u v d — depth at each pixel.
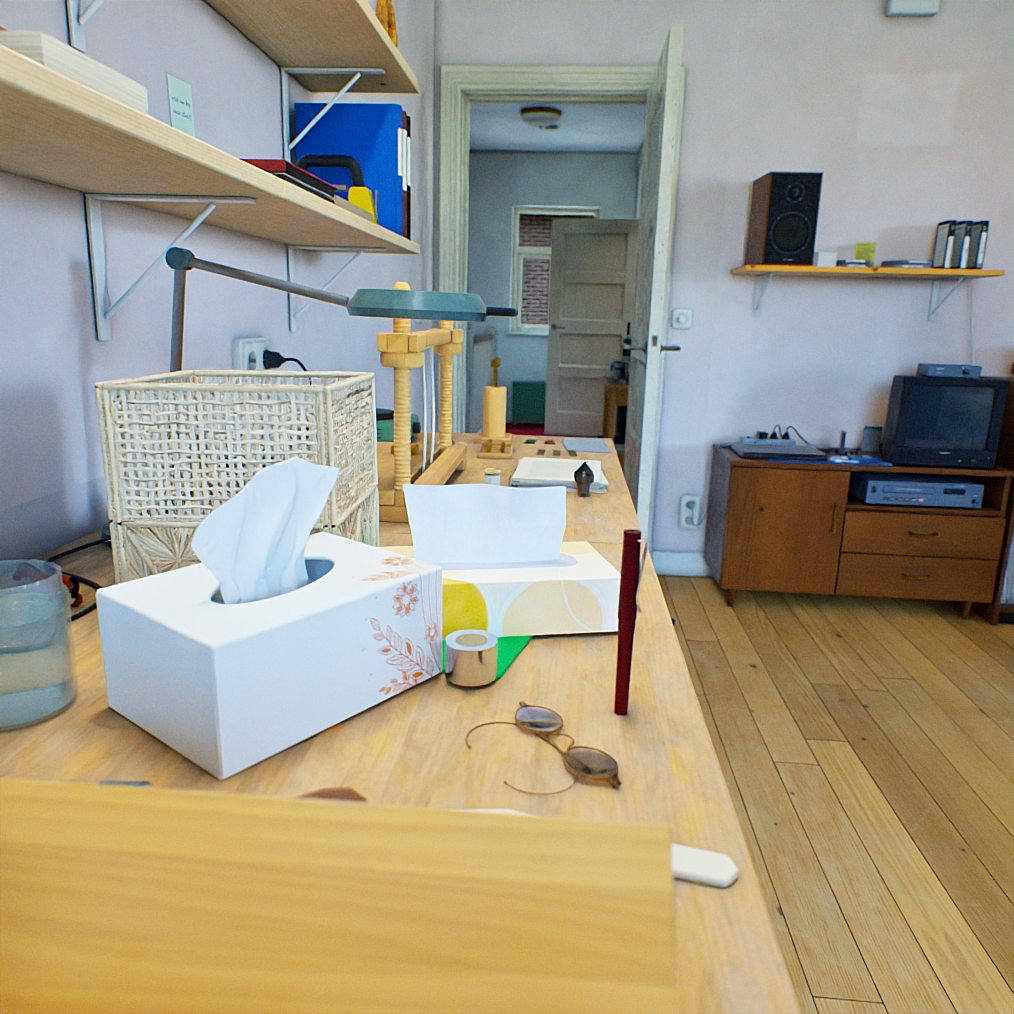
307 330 1.872
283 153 1.672
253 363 1.524
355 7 1.300
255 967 0.290
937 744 2.289
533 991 0.283
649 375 2.762
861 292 3.404
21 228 0.894
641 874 0.301
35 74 0.534
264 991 0.286
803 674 2.717
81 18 0.963
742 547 3.225
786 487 3.156
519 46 3.296
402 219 1.735
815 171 3.312
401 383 1.094
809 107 3.261
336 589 0.578
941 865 1.777
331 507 0.720
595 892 0.298
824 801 2.000
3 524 0.886
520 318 8.750
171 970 0.291
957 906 1.654
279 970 0.289
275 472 0.584
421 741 0.556
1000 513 3.133
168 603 0.546
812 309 3.434
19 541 0.913
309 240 1.583
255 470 0.717
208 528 0.540
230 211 1.144
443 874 0.304
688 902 0.410
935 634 3.105
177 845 0.313
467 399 6.836
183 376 0.871
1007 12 3.133
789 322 3.454
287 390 0.698
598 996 0.281
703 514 3.673
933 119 3.236
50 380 0.955
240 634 0.499
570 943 0.290
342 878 0.304
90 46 1.006
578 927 0.293
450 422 1.510
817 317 3.440
